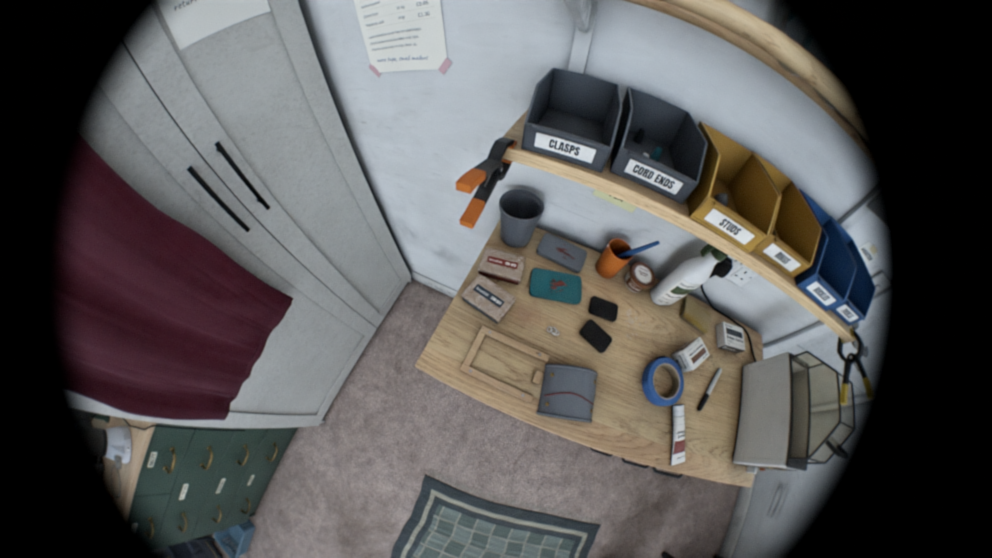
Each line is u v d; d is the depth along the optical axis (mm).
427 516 819
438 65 363
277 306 540
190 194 282
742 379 365
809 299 144
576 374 393
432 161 603
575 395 375
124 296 170
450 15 270
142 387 204
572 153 238
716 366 395
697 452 310
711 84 180
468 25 279
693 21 112
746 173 196
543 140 241
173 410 268
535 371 436
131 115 115
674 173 193
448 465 954
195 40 146
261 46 264
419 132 534
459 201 695
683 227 220
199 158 272
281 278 597
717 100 191
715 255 317
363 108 528
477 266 556
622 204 439
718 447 302
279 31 272
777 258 163
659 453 327
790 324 332
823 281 117
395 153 635
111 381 139
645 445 341
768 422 233
